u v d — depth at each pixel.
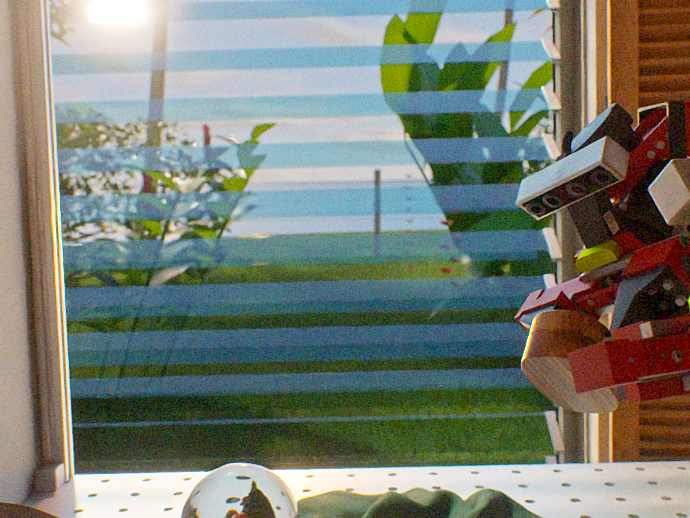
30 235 1.092
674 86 1.407
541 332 0.580
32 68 1.082
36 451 1.098
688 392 0.474
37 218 1.091
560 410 1.673
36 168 1.092
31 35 1.079
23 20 1.071
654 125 0.731
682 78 1.394
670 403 1.442
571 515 0.967
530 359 0.576
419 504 0.898
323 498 0.962
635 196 0.686
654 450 1.455
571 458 1.659
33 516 0.545
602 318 1.505
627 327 0.467
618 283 0.637
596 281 0.659
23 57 1.075
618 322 0.576
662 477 1.079
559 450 1.635
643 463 1.132
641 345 0.431
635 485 1.054
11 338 1.032
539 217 0.682
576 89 1.585
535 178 0.673
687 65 1.396
